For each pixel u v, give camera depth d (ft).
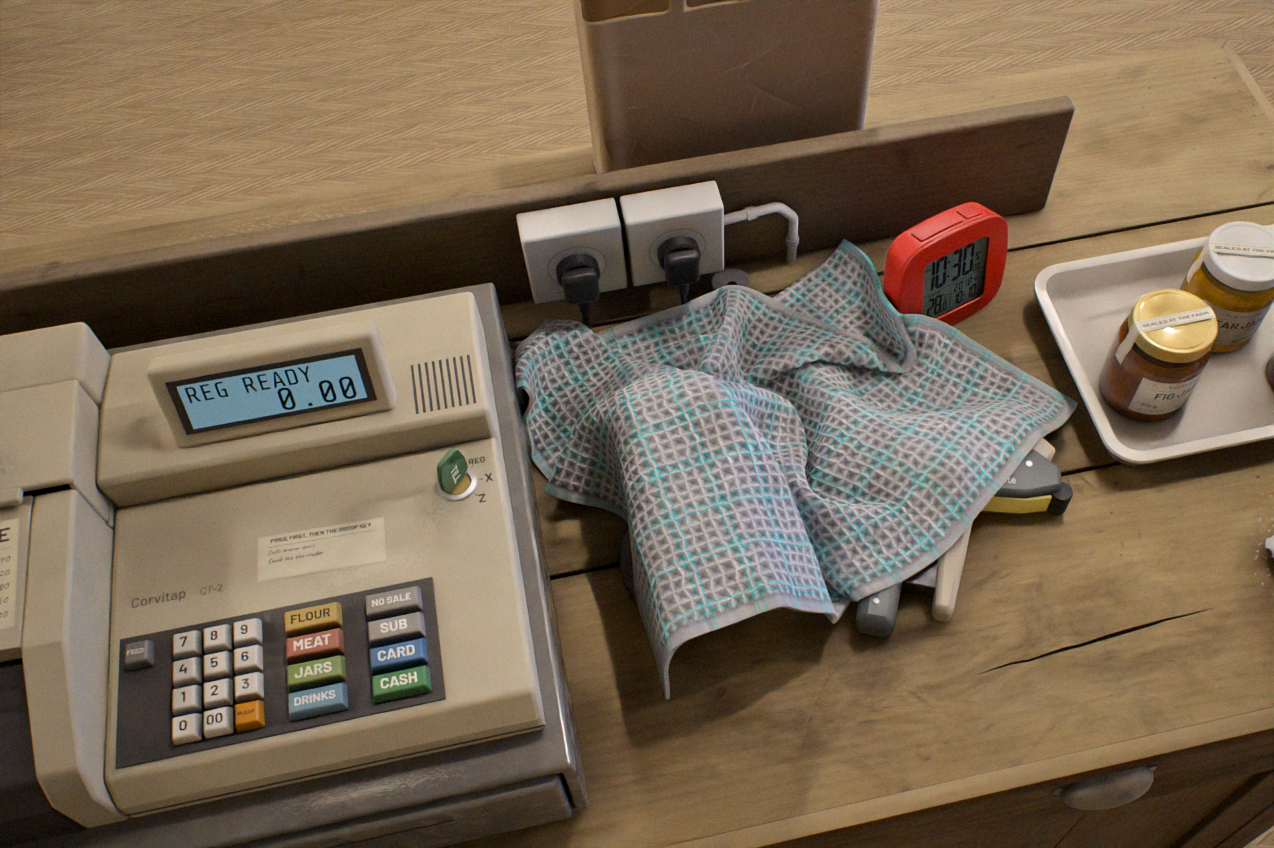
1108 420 3.473
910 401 3.512
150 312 3.410
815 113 3.662
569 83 8.610
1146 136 4.079
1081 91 4.195
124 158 8.259
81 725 2.420
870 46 3.489
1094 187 3.959
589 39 3.262
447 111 8.472
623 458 3.033
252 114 8.472
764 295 3.669
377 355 2.724
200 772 2.494
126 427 2.792
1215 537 3.287
